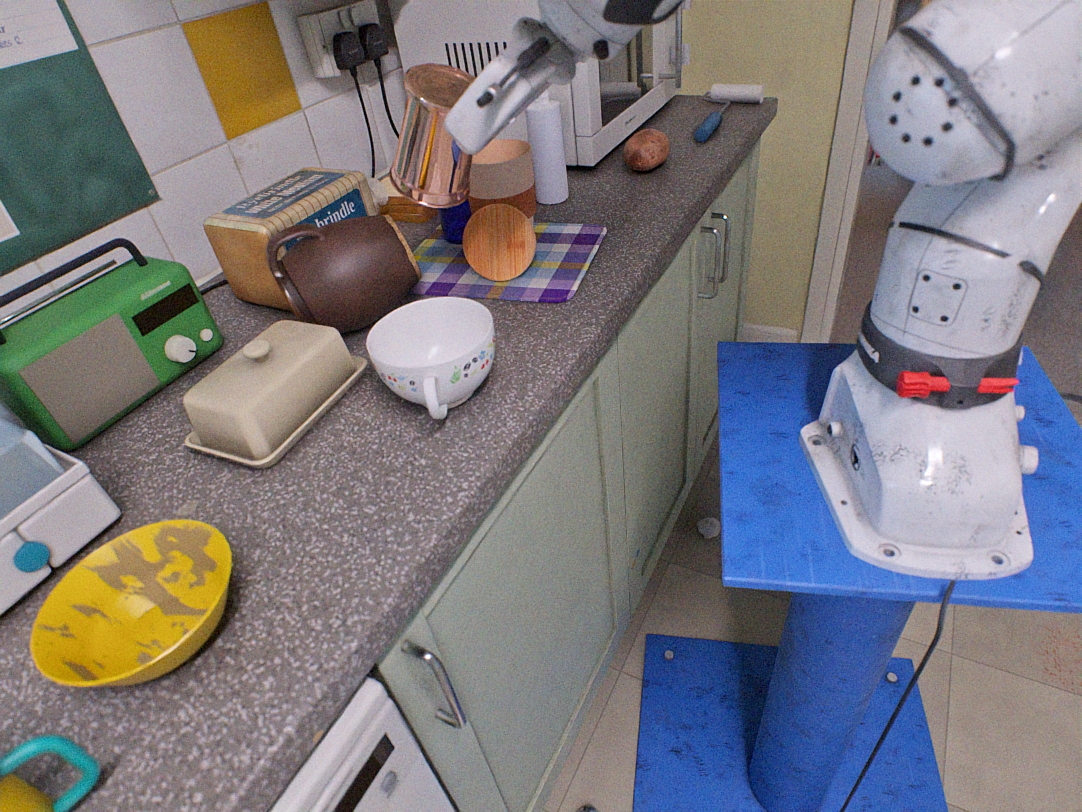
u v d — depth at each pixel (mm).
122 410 667
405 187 628
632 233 883
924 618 1365
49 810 349
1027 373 666
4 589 475
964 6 320
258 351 600
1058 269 2352
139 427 660
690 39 1651
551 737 1003
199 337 727
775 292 1980
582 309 744
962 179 359
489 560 671
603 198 988
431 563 504
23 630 476
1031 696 1216
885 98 357
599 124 1043
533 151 944
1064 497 540
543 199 985
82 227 752
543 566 810
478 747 734
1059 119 330
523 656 818
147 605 472
